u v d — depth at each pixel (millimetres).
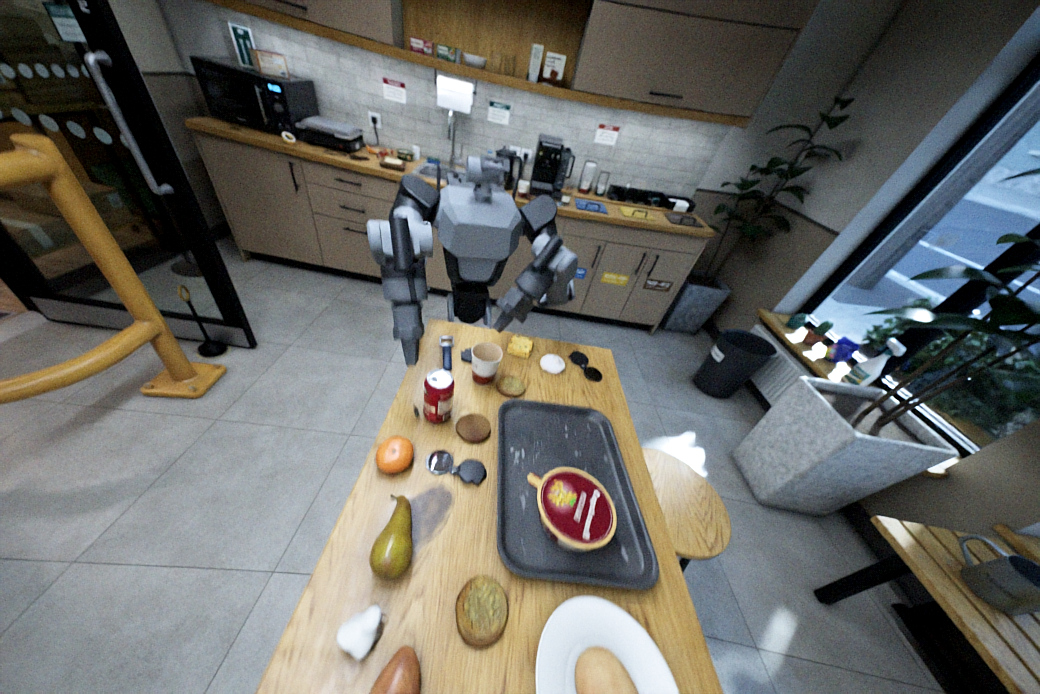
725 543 1013
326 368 2157
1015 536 1452
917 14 2184
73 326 2130
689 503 1088
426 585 559
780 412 1853
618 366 2648
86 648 1187
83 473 1551
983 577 1271
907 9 2246
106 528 1416
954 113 1923
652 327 3040
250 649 1214
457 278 1249
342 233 2685
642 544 652
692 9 2116
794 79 2474
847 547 1841
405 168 2518
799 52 2400
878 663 1499
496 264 1229
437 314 2797
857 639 1546
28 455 1582
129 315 2071
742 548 1729
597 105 2567
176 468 1602
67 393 1812
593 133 2663
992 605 1261
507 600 555
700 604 1515
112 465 1585
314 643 499
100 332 2124
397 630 518
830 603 1607
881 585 1733
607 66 2262
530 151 2744
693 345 3043
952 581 1311
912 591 1702
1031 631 1228
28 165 1238
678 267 2667
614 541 654
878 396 1795
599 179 2840
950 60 1969
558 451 781
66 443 1634
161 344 1749
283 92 2328
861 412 1711
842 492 1773
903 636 1591
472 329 1095
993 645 1174
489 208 1110
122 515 1452
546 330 2875
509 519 649
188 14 2507
